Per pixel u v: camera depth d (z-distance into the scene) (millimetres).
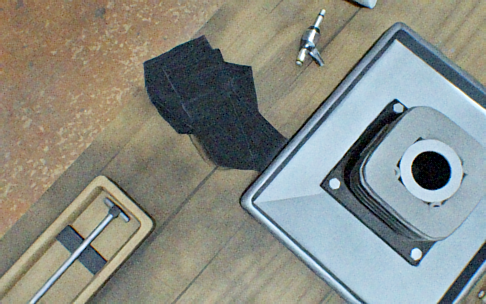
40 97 1521
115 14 1572
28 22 1568
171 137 574
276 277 543
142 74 1533
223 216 556
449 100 568
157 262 547
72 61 1542
